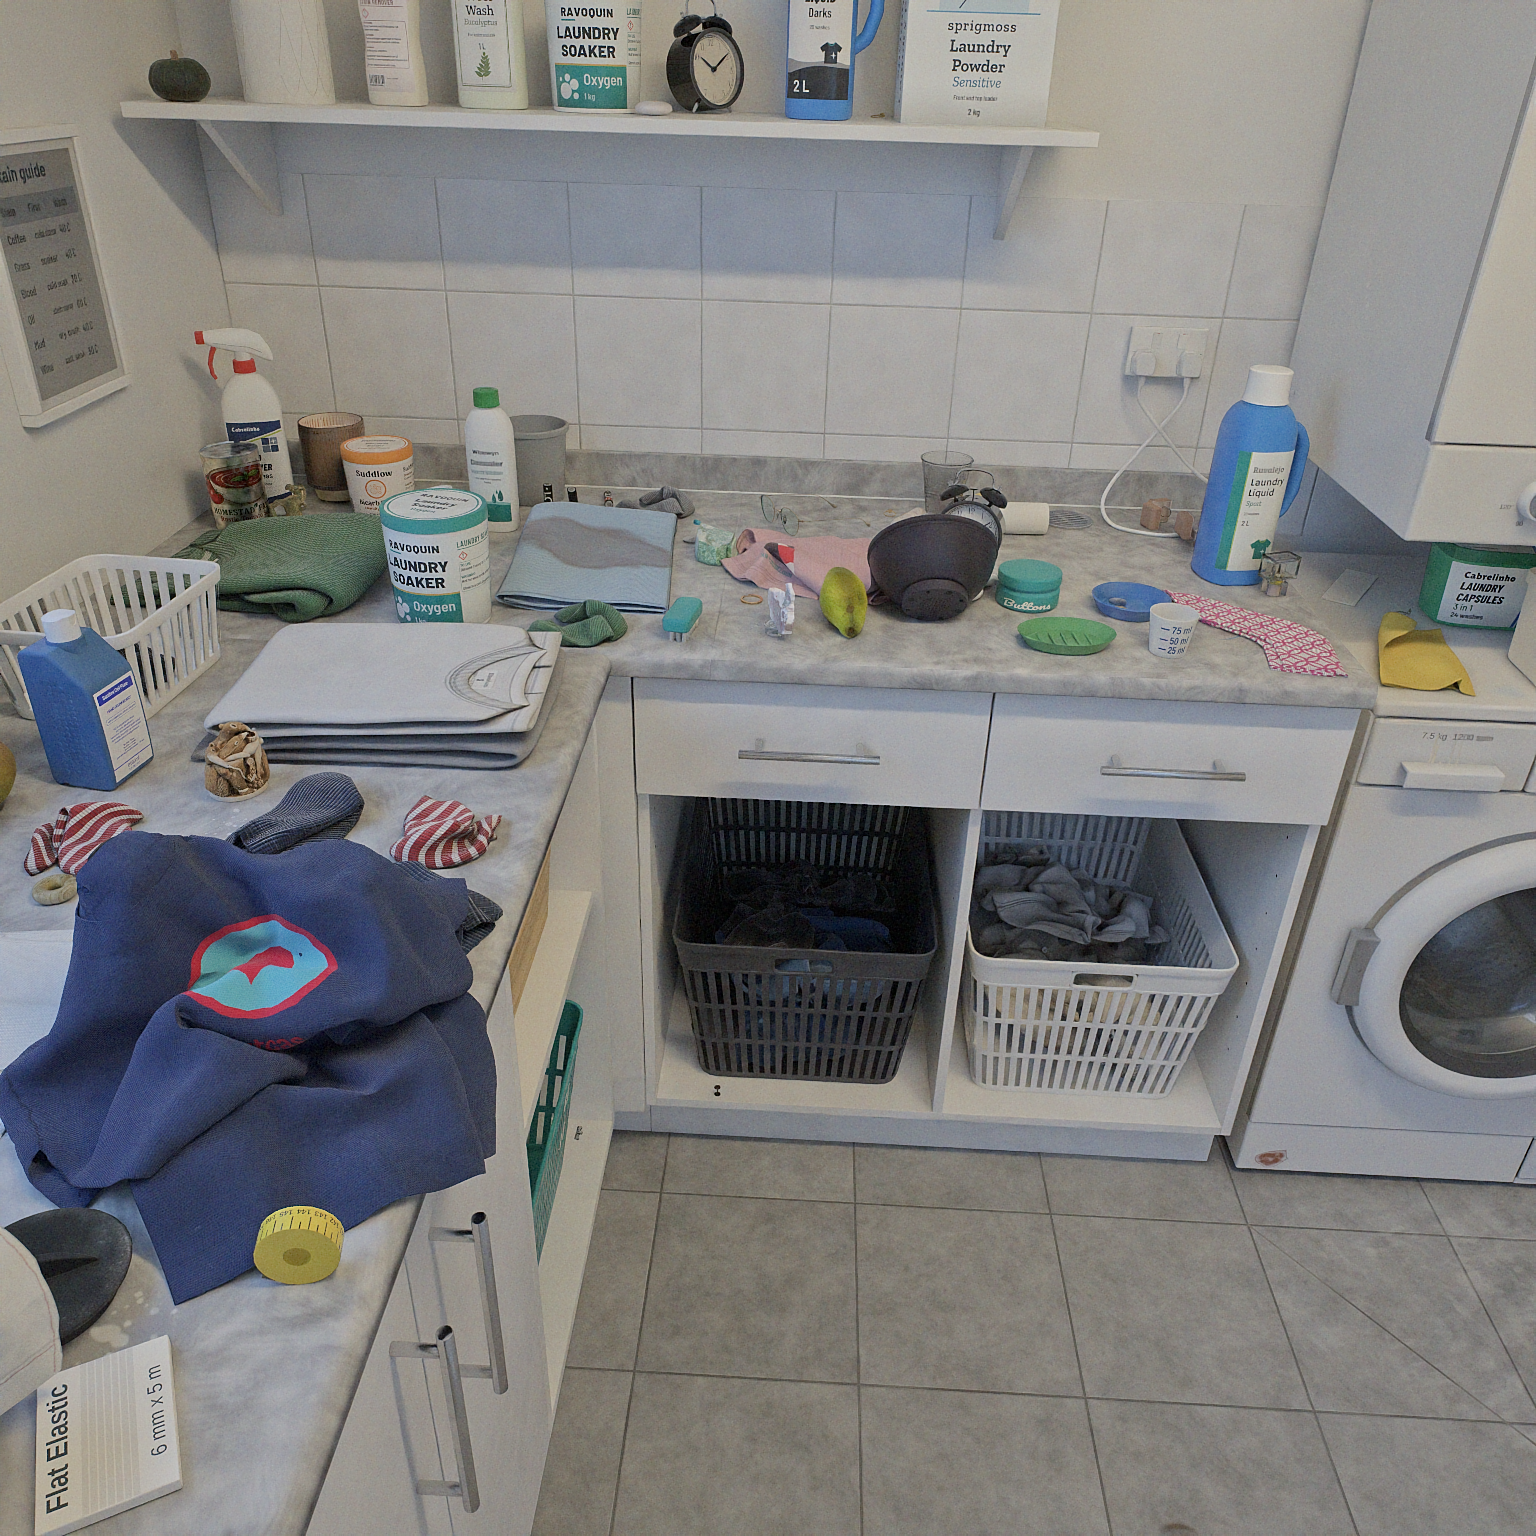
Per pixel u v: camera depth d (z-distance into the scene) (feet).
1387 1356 5.620
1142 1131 6.504
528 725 4.110
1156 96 5.789
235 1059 2.631
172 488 5.971
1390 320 5.165
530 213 6.155
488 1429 3.717
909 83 5.271
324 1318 2.348
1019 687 4.933
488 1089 2.984
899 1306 5.779
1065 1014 6.452
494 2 5.255
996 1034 6.781
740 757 5.079
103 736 3.846
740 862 7.649
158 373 5.797
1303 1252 6.100
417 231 6.220
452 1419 2.817
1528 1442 5.285
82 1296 2.308
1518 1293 5.927
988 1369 5.514
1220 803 5.240
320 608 5.089
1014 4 5.131
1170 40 5.676
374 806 3.915
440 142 6.025
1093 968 5.850
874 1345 5.601
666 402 6.584
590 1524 4.893
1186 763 5.153
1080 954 6.931
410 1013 2.899
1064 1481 5.089
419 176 6.104
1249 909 5.999
